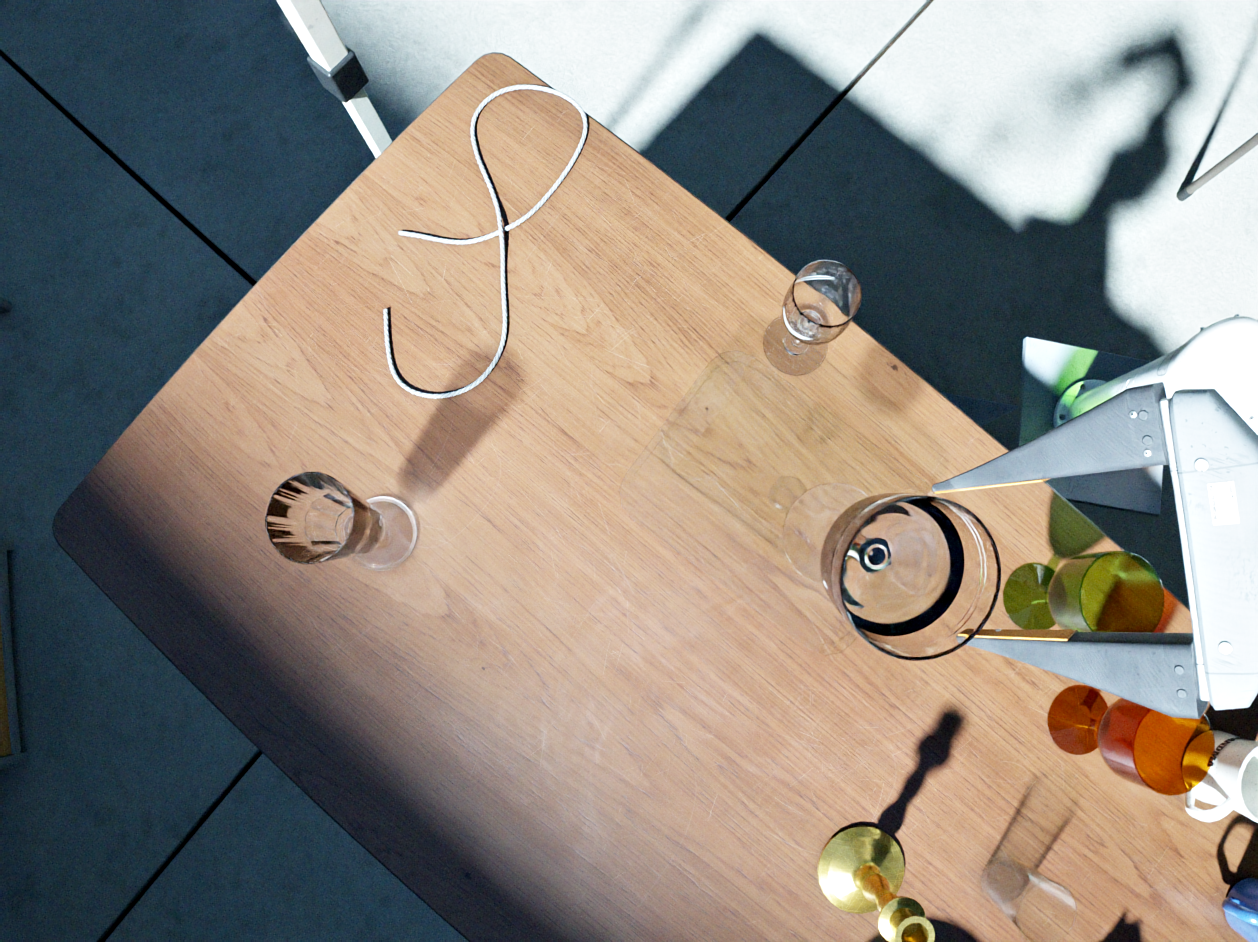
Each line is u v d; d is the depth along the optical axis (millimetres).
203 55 1665
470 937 733
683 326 814
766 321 816
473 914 736
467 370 807
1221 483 300
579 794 752
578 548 784
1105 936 733
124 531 783
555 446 797
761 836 748
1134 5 1699
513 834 747
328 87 838
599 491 791
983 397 1567
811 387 806
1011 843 747
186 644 768
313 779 752
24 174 1627
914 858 745
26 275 1594
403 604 775
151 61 1663
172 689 1481
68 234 1606
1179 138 1652
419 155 839
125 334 1576
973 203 1623
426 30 1672
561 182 835
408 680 766
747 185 1624
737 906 739
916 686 767
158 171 1626
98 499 787
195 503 787
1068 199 1627
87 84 1657
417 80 1654
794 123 1644
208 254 1600
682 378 807
